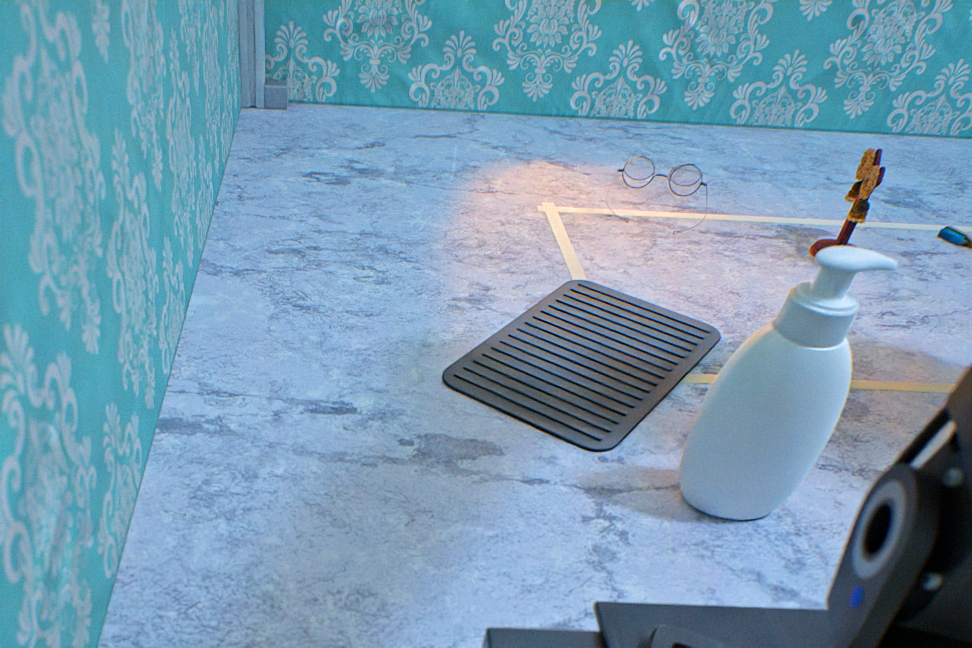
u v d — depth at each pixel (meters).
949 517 0.293
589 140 1.071
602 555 0.534
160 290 0.603
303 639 0.474
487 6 1.039
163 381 0.626
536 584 0.513
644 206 0.930
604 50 1.072
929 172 1.048
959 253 0.883
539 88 1.103
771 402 0.495
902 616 0.309
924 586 0.293
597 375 0.676
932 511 0.289
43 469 0.361
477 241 0.847
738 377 0.500
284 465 0.582
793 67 1.085
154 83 0.557
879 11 1.041
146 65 0.532
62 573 0.394
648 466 0.601
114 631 0.472
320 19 1.049
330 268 0.791
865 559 0.318
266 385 0.650
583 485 0.582
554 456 0.604
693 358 0.701
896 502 0.304
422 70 1.089
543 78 1.095
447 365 0.682
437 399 0.647
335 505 0.555
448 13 1.044
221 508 0.548
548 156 1.024
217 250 0.806
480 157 1.011
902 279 0.833
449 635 0.481
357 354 0.687
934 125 1.133
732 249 0.863
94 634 0.455
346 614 0.489
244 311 0.727
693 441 0.541
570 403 0.644
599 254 0.840
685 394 0.669
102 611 0.471
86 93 0.404
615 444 0.612
